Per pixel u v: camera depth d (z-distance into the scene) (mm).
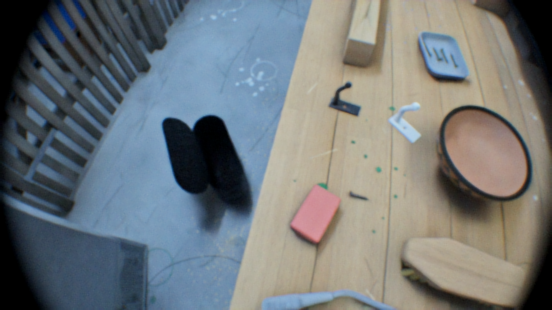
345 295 271
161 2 1579
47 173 1306
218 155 1347
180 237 1163
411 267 269
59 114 1065
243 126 1434
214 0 1992
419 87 424
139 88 1569
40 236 549
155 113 1479
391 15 516
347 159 363
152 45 1611
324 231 318
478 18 529
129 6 1311
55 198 1099
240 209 1222
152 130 1426
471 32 501
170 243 1150
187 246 1145
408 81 430
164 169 1317
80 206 1223
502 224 317
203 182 1008
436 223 321
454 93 420
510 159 317
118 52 1330
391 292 285
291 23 1840
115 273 854
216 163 1324
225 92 1544
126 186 1274
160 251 1134
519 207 327
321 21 501
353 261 302
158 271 1094
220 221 1197
